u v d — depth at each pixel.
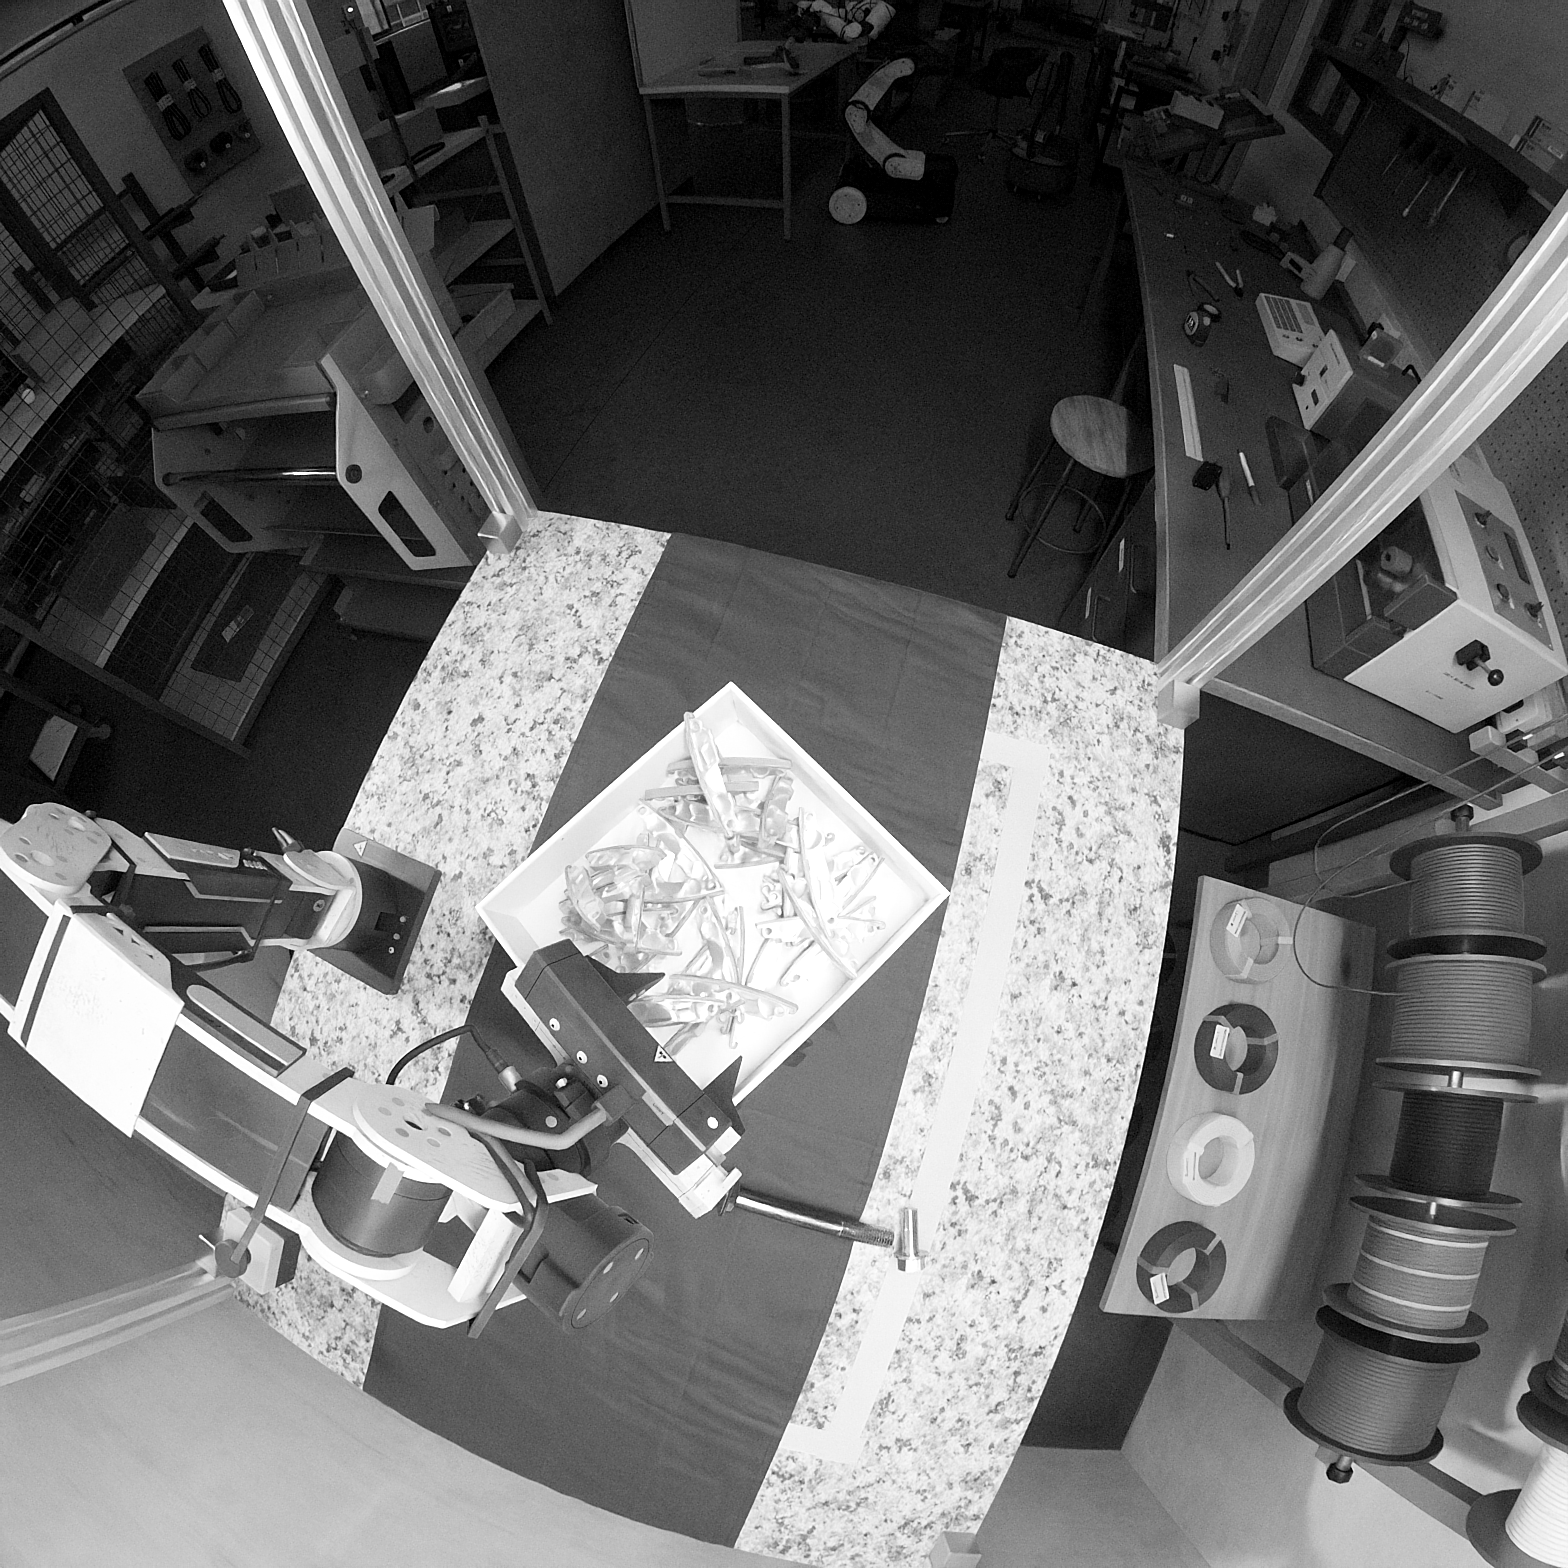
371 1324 0.423
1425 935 0.498
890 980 0.550
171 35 1.029
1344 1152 0.754
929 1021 0.537
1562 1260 0.306
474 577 0.715
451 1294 0.192
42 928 0.147
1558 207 0.110
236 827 1.526
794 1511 0.364
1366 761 0.883
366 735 1.620
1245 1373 0.529
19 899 0.144
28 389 0.696
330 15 1.715
